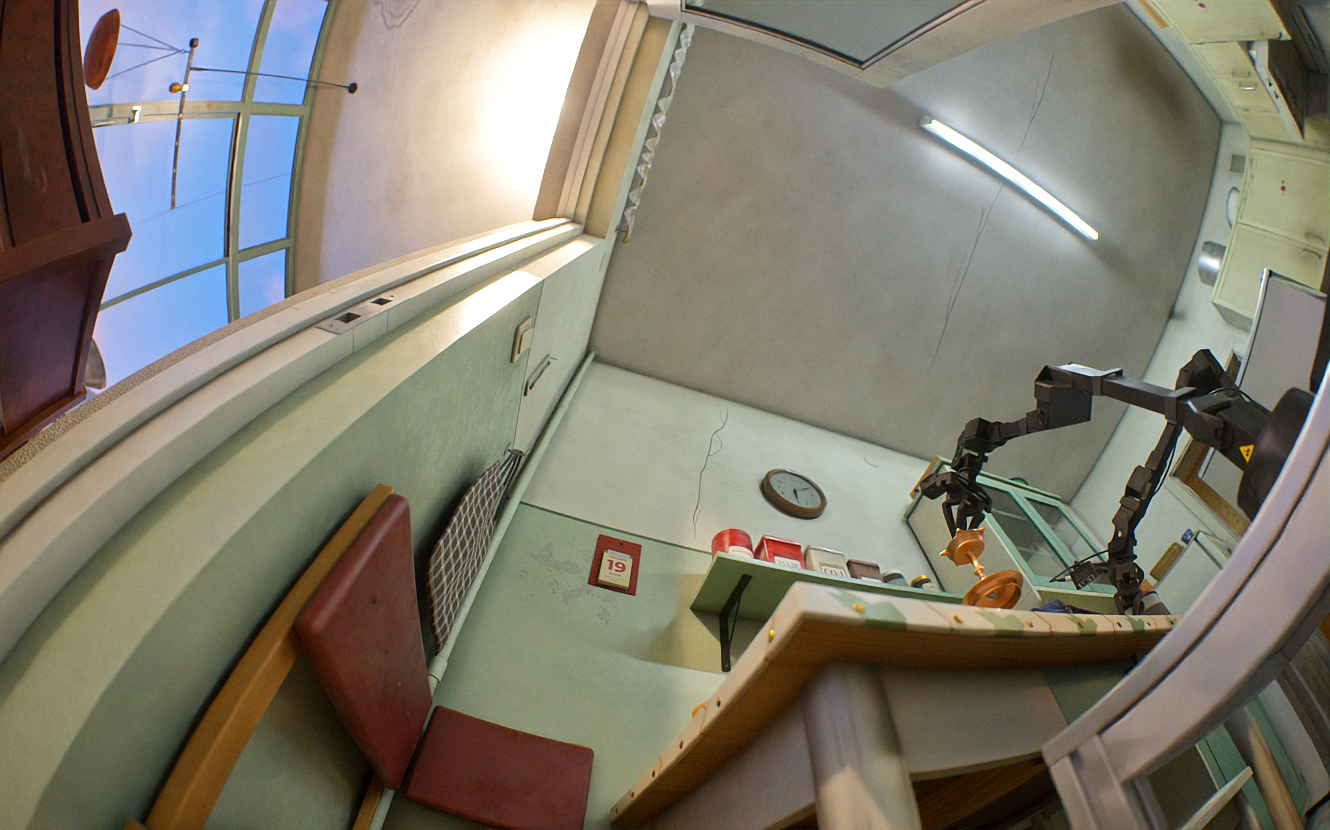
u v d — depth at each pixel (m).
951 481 0.728
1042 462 2.425
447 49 1.604
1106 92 1.425
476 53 1.622
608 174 1.591
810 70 1.632
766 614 1.100
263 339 0.358
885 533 1.650
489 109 1.744
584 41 1.367
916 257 1.961
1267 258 0.974
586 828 0.562
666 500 1.468
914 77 1.593
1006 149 1.680
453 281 0.718
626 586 1.086
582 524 1.256
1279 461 0.140
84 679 0.080
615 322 2.170
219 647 0.203
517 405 1.094
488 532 0.925
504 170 1.870
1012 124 1.620
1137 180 1.604
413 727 0.527
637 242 2.005
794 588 0.314
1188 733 0.093
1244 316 1.172
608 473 1.502
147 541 0.177
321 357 0.417
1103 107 1.469
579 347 1.956
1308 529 0.063
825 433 2.329
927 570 1.499
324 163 1.816
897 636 0.301
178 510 0.211
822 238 1.958
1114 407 2.230
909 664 0.320
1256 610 0.081
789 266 2.022
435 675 0.685
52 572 0.096
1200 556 1.130
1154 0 0.781
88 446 0.156
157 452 0.206
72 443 0.147
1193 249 1.695
